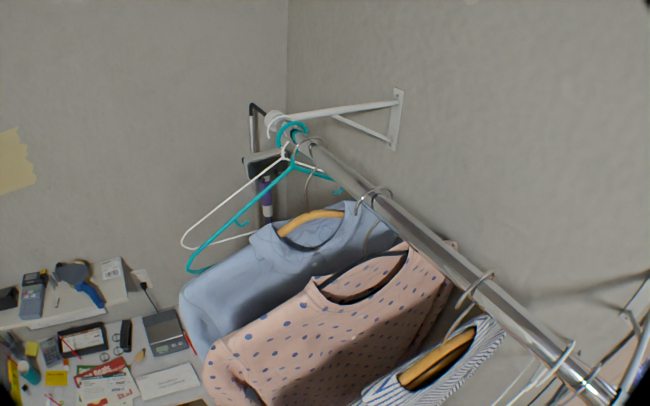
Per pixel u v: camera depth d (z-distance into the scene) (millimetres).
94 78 750
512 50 412
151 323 1186
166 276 1225
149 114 899
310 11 846
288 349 432
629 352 282
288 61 1034
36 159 743
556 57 352
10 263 801
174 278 1251
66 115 749
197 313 500
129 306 1194
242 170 1174
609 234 336
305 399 606
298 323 397
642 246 285
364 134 799
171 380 993
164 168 1012
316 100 949
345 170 398
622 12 233
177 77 889
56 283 884
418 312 590
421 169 664
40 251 867
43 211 823
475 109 510
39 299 794
